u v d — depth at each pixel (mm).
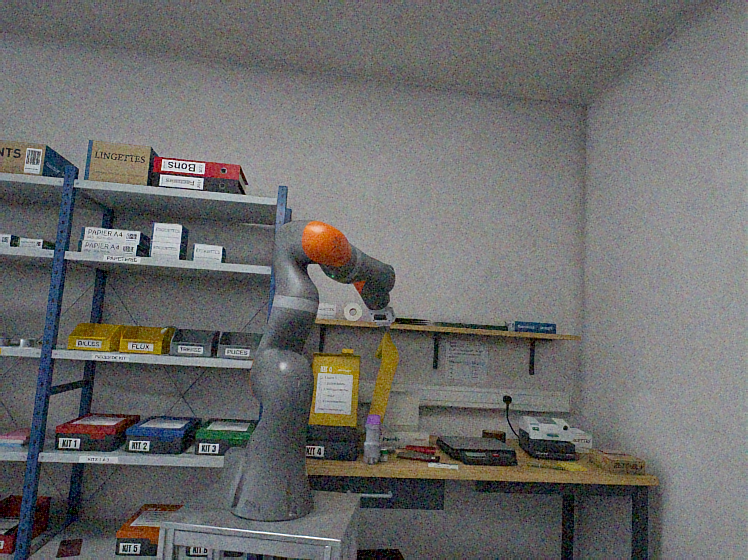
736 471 1627
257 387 1470
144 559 1861
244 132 2509
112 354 1897
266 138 2520
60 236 1913
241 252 2451
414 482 1792
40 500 2072
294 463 1453
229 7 2108
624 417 2219
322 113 2566
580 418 2573
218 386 2379
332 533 1326
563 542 2405
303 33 2260
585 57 2306
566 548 2385
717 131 1815
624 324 2270
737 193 1707
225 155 2487
